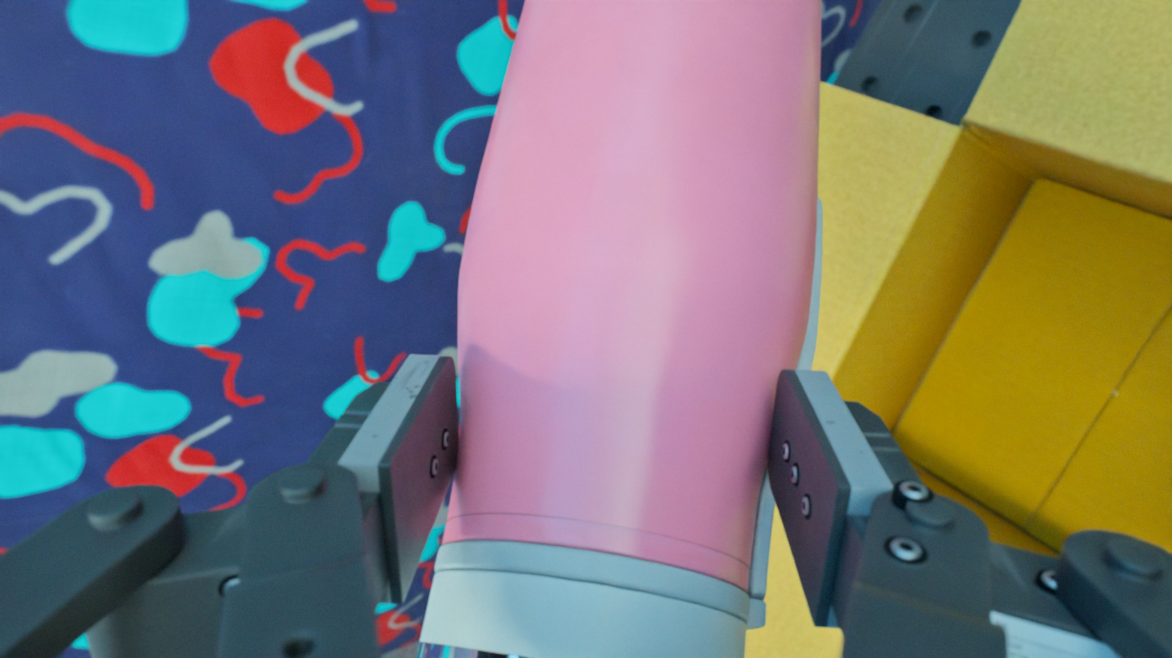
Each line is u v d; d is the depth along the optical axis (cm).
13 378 30.3
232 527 8.7
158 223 30.4
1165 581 7.4
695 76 13.2
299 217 34.2
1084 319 44.7
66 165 27.1
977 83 49.3
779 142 13.5
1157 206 38.9
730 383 12.0
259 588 6.4
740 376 12.1
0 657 6.3
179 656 8.3
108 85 26.5
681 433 11.5
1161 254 42.3
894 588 7.3
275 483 8.7
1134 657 6.9
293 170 32.7
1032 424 46.5
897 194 36.2
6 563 7.4
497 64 36.2
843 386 40.4
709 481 11.5
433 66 34.1
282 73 30.0
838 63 54.6
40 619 6.7
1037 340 46.3
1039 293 46.3
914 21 53.1
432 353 45.2
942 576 7.4
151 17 26.1
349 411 11.4
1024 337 46.8
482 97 36.7
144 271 31.2
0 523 33.7
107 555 7.5
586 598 10.4
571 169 12.7
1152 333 42.8
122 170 28.4
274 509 8.2
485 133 38.1
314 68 30.7
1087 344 44.6
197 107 28.7
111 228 29.3
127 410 34.4
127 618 7.9
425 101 34.9
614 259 11.9
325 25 30.0
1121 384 43.7
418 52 33.2
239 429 39.2
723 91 13.2
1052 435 45.8
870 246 37.1
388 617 60.1
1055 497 45.6
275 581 6.5
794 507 11.2
